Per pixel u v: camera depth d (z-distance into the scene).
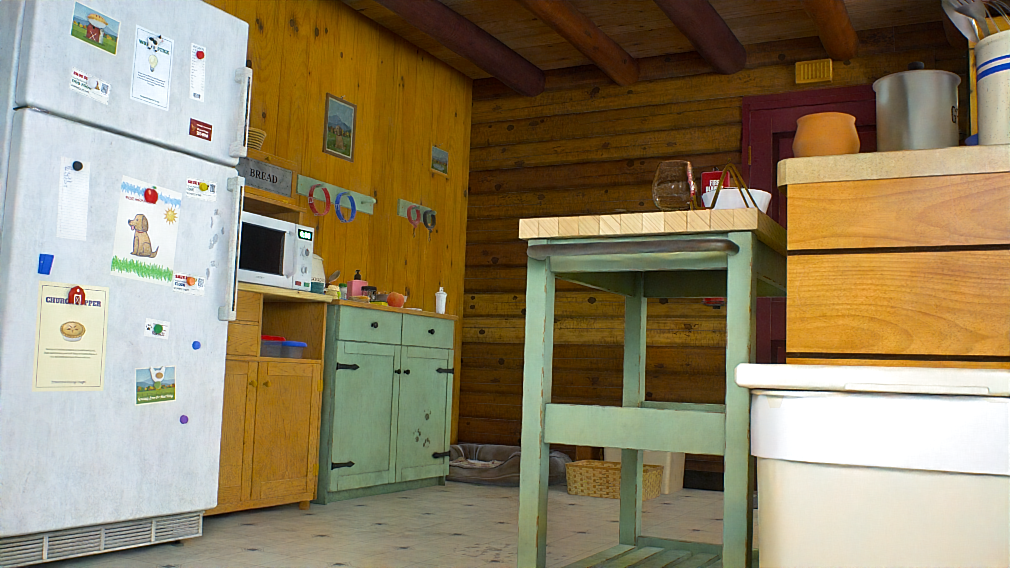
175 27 2.716
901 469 0.969
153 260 2.637
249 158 3.642
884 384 0.962
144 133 2.613
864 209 1.346
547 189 5.544
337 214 4.536
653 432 1.557
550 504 4.145
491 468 4.773
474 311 5.672
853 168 1.358
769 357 4.807
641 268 1.597
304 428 3.679
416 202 5.263
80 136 2.425
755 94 5.009
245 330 3.392
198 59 2.796
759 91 4.997
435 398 4.601
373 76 4.911
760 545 1.058
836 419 0.996
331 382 3.907
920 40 4.628
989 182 1.271
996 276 1.255
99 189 2.477
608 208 5.334
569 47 5.218
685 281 2.080
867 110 4.703
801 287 1.377
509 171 5.663
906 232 1.316
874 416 0.978
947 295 1.282
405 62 5.180
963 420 0.938
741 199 1.684
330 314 3.944
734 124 5.048
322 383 3.774
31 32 2.309
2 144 2.314
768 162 4.914
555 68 5.585
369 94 4.877
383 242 4.975
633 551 2.029
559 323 5.401
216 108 2.861
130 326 2.563
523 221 1.688
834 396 1.001
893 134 1.360
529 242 1.691
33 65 2.304
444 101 5.543
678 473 4.798
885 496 0.975
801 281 1.378
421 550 2.957
